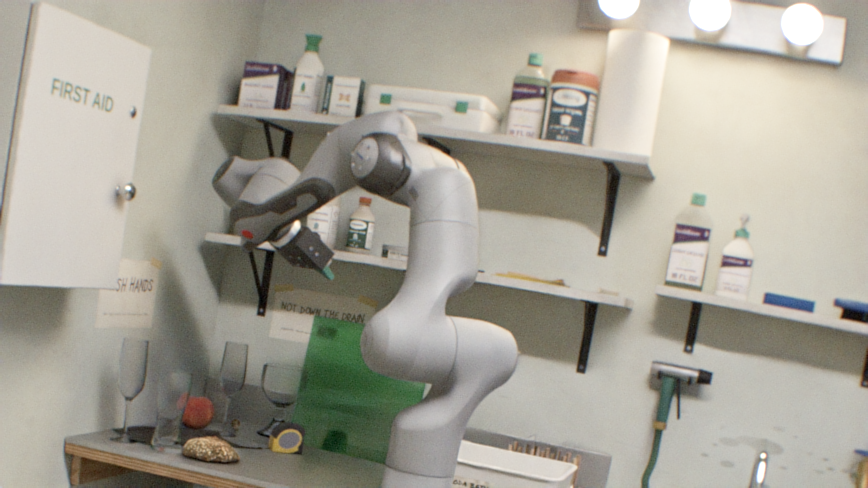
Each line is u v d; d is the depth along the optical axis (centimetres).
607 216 243.3
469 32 247.9
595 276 246.6
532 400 255.4
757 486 214.1
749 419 239.3
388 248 250.4
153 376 255.1
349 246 255.5
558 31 241.1
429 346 165.1
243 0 252.6
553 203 247.4
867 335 223.7
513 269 252.6
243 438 255.5
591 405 250.9
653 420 246.6
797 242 230.4
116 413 242.9
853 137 222.8
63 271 185.6
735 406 240.0
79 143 180.8
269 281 272.8
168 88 231.3
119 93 188.2
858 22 218.3
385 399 250.3
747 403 239.0
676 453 245.9
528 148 227.3
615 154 220.3
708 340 240.0
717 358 239.9
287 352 274.2
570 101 229.2
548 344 252.3
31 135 168.0
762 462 215.2
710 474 243.9
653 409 246.3
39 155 171.3
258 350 276.7
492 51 246.8
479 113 230.1
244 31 257.0
